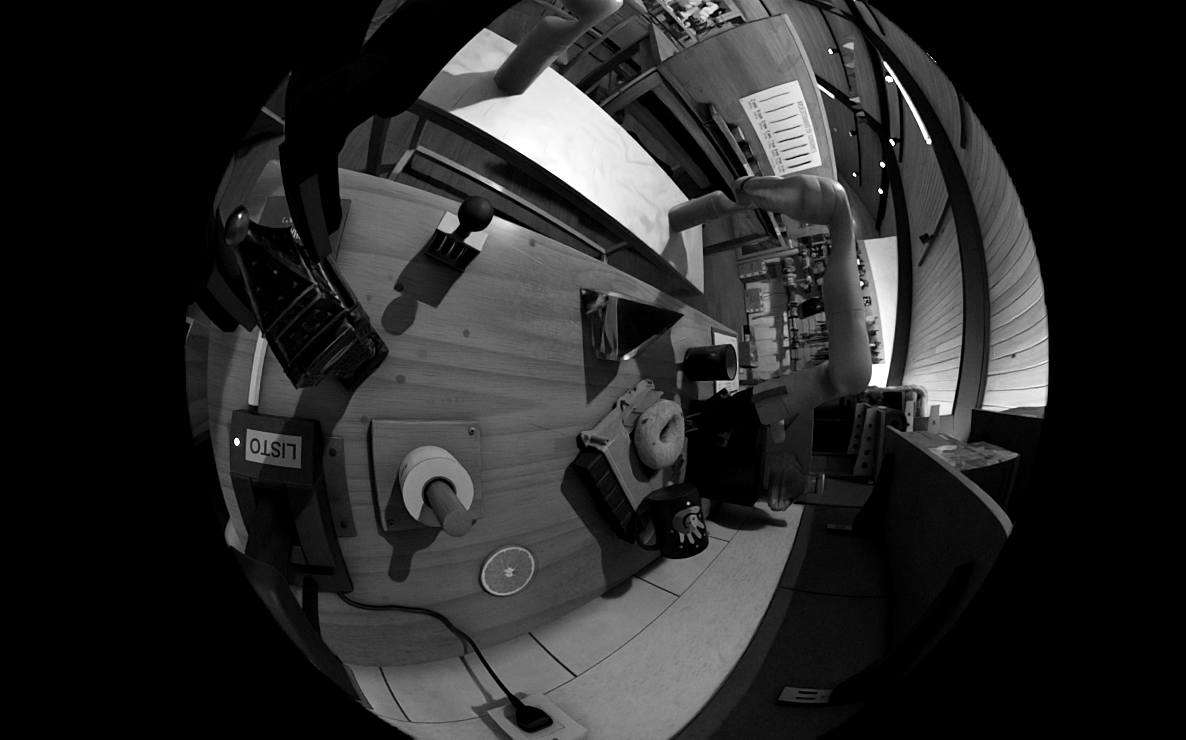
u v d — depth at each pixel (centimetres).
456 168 85.5
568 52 149.4
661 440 41.4
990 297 50.7
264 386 10.2
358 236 17.5
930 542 13.9
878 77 117.8
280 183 8.8
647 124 128.7
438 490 16.3
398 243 20.7
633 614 33.2
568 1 20.6
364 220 17.7
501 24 56.9
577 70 157.3
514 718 9.1
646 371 49.4
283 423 10.5
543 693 15.5
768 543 51.7
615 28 64.1
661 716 12.2
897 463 38.1
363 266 18.2
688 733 8.4
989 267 47.3
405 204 20.8
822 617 22.5
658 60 70.4
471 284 26.9
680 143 141.9
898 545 24.8
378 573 15.2
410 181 81.6
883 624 13.4
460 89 33.2
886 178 308.9
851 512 54.4
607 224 68.7
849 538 42.4
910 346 221.0
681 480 57.2
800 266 350.2
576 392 37.1
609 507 35.9
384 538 17.0
